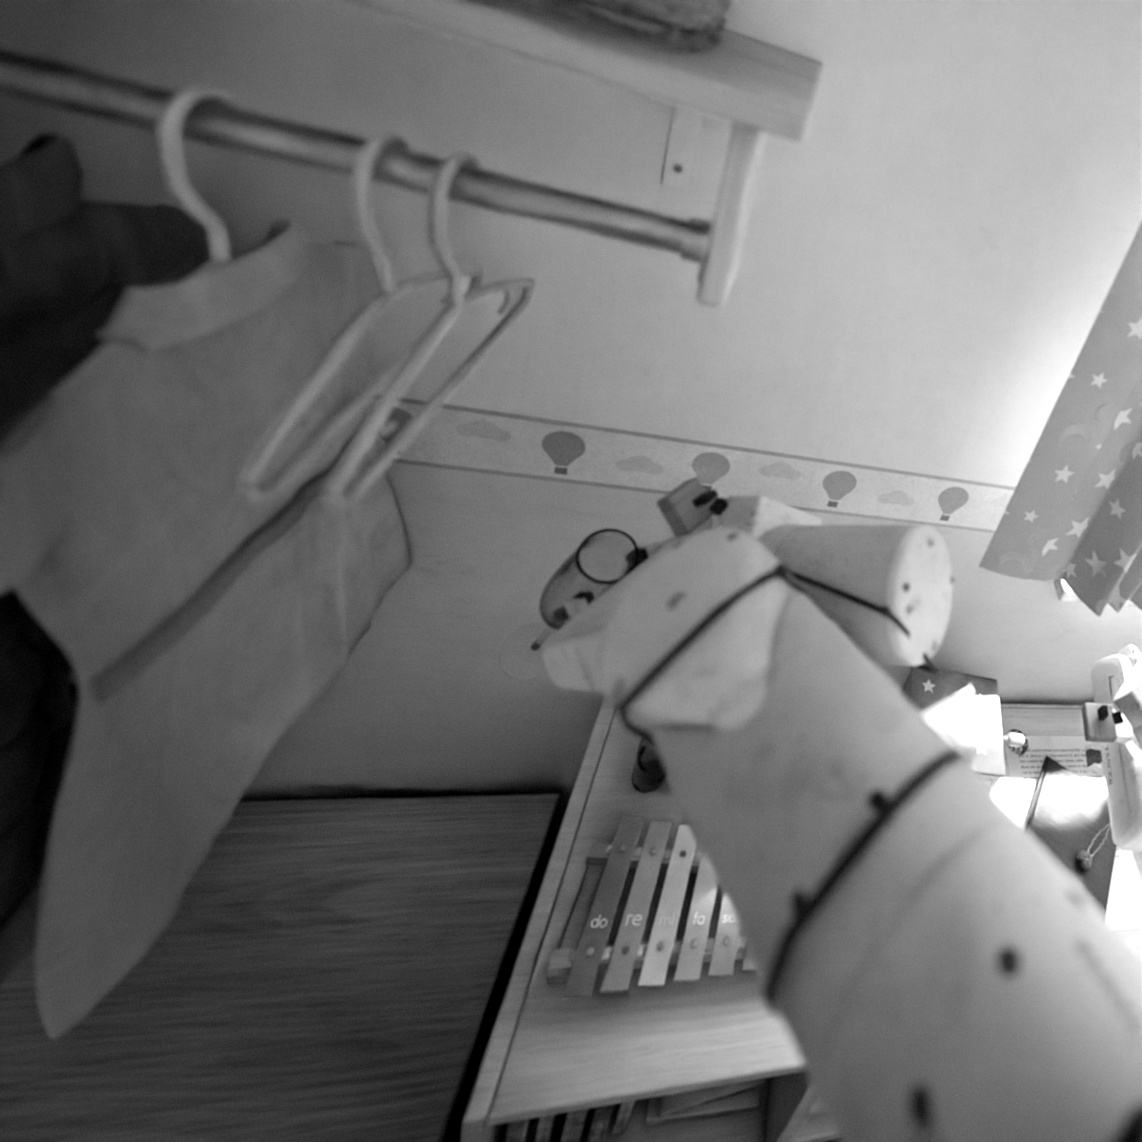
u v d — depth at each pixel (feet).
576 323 2.010
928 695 2.818
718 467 2.372
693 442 2.299
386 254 1.204
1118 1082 0.585
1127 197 2.197
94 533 1.025
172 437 1.132
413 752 2.737
